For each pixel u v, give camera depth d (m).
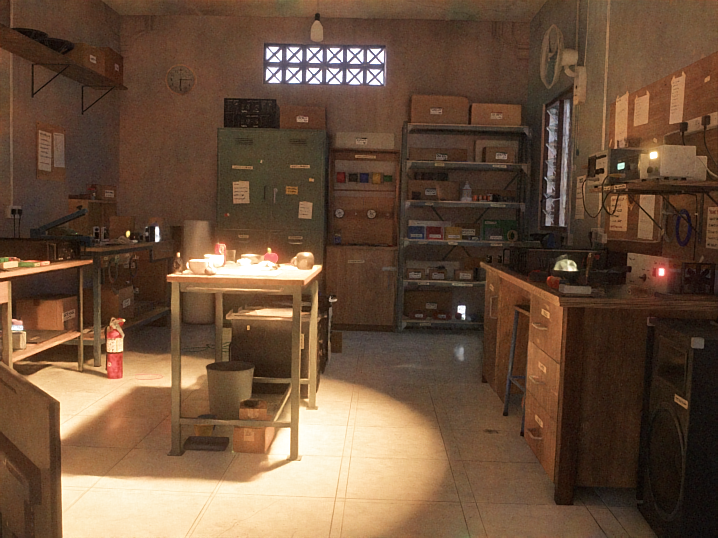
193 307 7.144
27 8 5.367
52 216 5.919
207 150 7.378
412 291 7.246
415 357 5.794
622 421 2.844
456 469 3.217
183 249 7.198
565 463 2.817
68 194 6.173
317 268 3.899
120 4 6.915
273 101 6.816
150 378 4.811
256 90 7.315
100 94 6.847
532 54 7.042
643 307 2.742
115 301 5.709
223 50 7.290
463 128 6.820
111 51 6.209
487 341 4.734
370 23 7.229
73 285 6.374
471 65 7.236
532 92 7.003
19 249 4.414
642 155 2.875
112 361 4.742
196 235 7.085
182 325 7.107
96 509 2.669
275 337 4.367
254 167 6.889
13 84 5.208
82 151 6.478
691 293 2.809
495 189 7.331
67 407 4.041
